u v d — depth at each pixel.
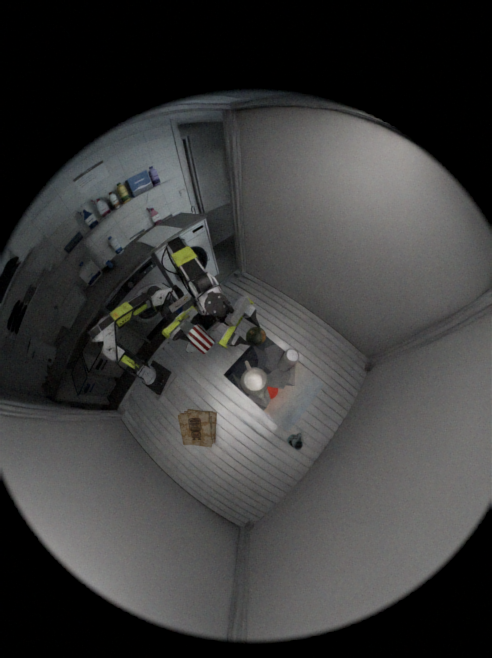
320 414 0.704
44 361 0.531
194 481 0.621
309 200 0.302
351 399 0.719
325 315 0.778
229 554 0.327
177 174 0.643
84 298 0.800
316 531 0.282
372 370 0.711
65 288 0.603
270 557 0.275
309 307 0.818
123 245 0.924
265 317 0.822
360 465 0.380
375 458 0.342
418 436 0.234
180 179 0.727
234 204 0.437
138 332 1.464
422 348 0.374
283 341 0.803
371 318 0.557
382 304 0.458
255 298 0.852
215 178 1.706
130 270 0.846
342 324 0.735
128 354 0.444
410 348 0.442
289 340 0.792
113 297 0.870
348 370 0.755
